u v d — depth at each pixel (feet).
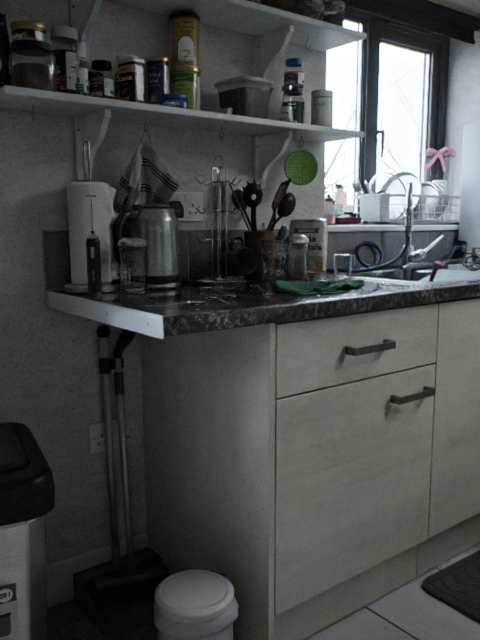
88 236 5.063
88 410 5.884
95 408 5.926
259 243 6.309
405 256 7.877
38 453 4.257
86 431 5.897
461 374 6.140
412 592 6.055
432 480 6.054
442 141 10.283
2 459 4.019
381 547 5.680
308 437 4.918
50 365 5.602
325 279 6.080
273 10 5.828
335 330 4.959
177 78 5.748
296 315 4.590
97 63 5.002
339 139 6.967
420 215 8.833
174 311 4.153
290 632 5.236
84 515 5.991
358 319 5.111
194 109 5.802
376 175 8.829
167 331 3.924
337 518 5.252
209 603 4.442
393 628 5.518
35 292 5.438
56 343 5.611
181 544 5.879
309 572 5.118
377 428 5.435
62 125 5.406
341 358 5.042
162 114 5.345
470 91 9.888
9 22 5.041
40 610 4.115
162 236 5.479
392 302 5.251
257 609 4.996
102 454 6.031
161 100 5.392
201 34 6.139
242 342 4.809
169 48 5.944
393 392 5.512
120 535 6.265
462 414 6.238
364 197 8.518
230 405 5.019
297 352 4.731
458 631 5.473
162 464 6.023
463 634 5.433
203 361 5.272
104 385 5.831
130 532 5.877
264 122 5.922
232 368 4.948
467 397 6.257
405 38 9.513
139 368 6.166
